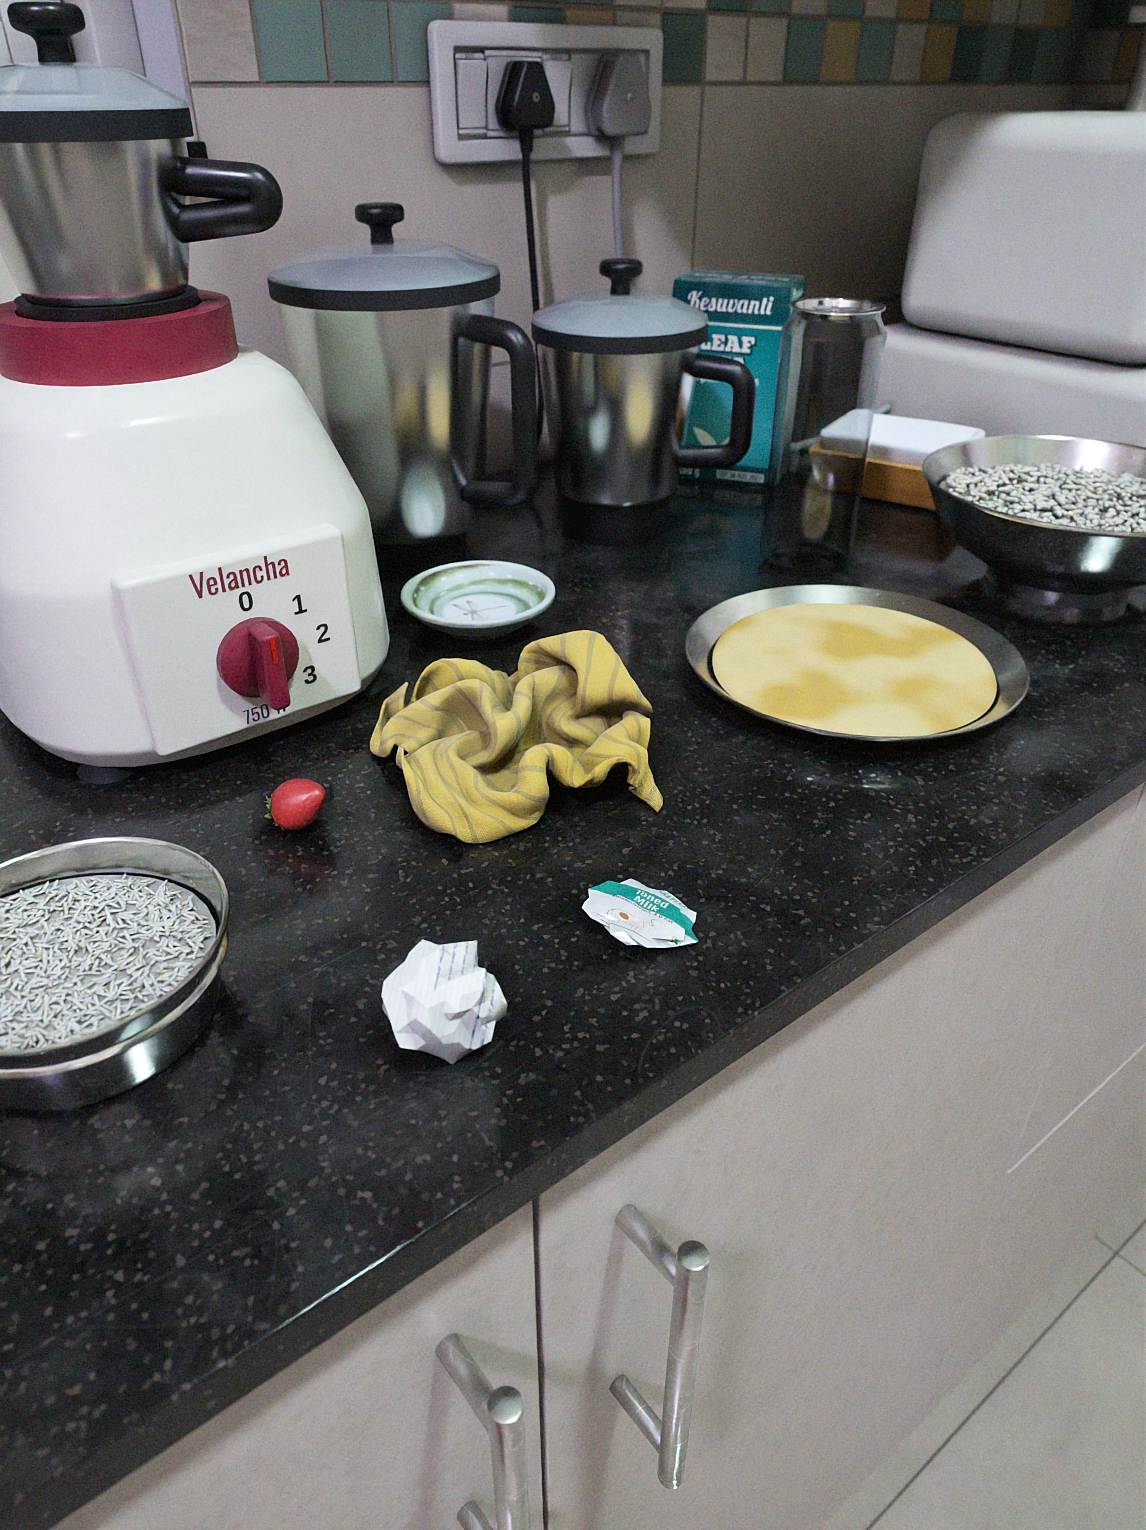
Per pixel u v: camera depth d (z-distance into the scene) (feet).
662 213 3.041
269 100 2.283
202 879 1.321
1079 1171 3.070
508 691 1.804
